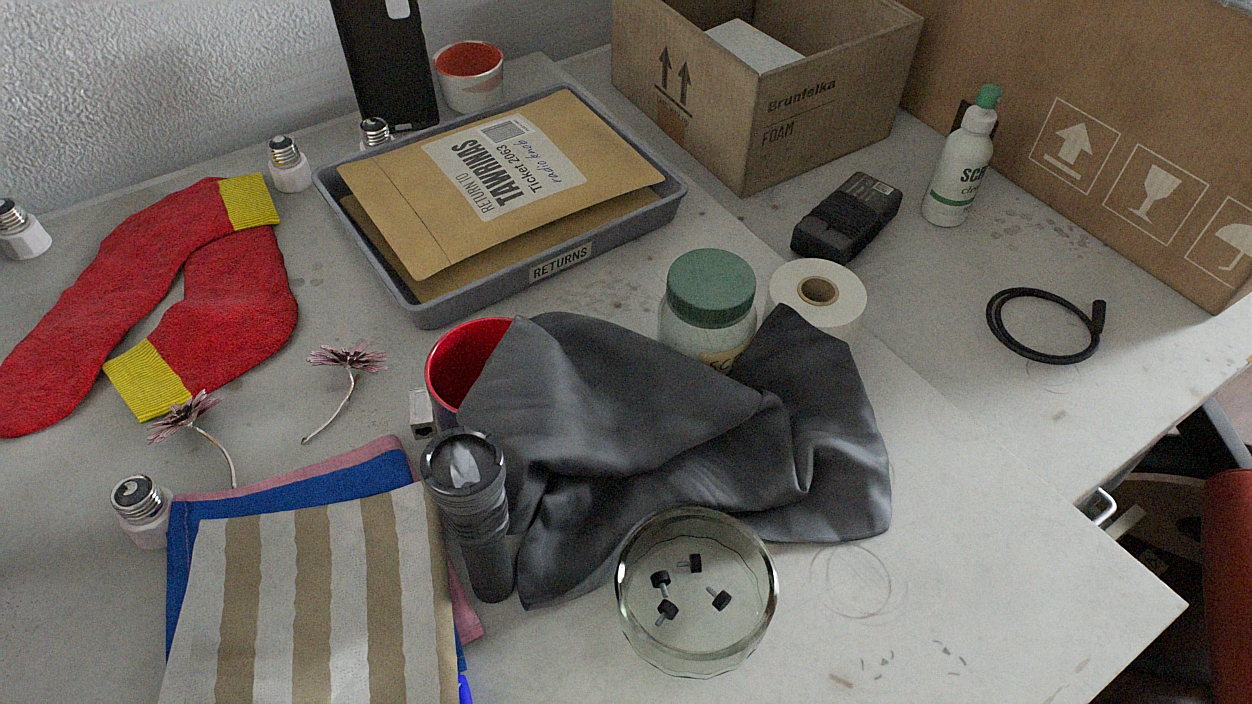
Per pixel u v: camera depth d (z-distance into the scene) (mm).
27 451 573
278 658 470
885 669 487
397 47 764
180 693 461
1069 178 765
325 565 508
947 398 619
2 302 664
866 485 549
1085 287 728
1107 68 693
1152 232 720
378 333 650
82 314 642
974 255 752
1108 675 487
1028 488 569
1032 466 605
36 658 481
